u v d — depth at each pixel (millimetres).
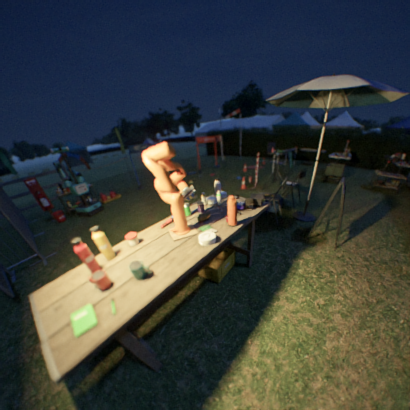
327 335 1306
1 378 1046
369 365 1087
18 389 999
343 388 997
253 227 1674
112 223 3280
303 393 1003
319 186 4750
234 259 2016
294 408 942
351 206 3456
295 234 2579
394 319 1350
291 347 1257
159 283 868
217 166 7723
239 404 982
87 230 3116
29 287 1881
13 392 980
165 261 1012
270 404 971
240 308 1578
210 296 1707
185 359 1224
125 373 1136
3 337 1325
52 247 2676
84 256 857
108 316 711
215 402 996
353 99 2083
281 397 997
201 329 1424
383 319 1363
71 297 803
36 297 806
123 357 1230
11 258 2475
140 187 5462
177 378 1117
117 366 1174
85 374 1117
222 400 1004
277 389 1036
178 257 1037
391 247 2223
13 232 3394
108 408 956
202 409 966
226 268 1890
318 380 1054
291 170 6670
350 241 2380
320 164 8209
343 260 2043
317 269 1939
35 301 783
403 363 1052
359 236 2485
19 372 1093
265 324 1433
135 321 1176
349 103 2219
